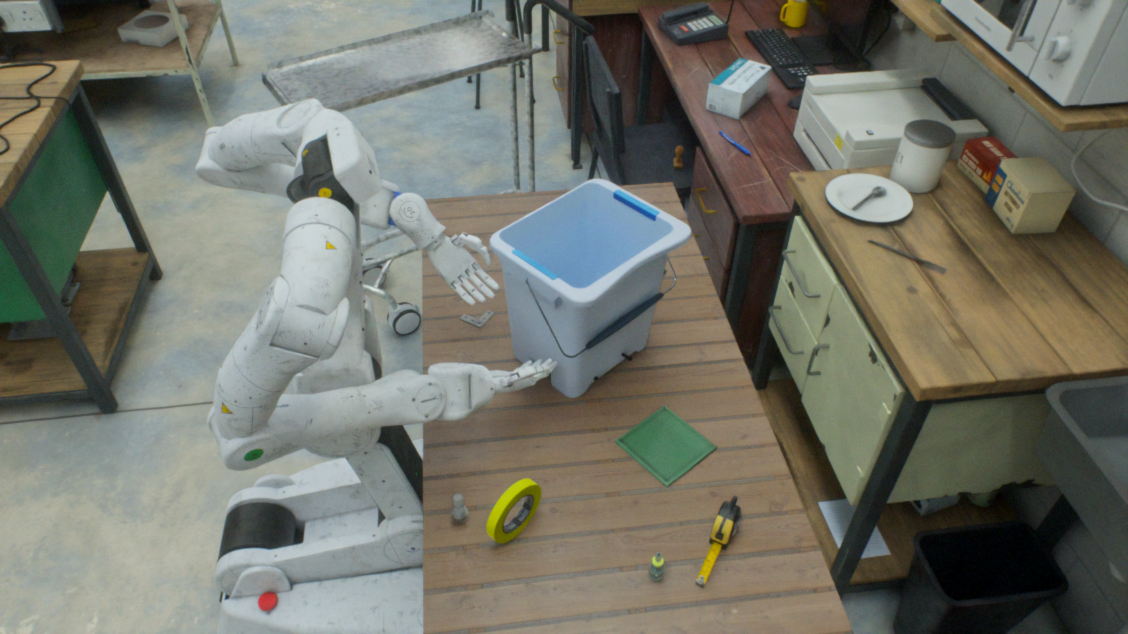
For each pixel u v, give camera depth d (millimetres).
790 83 2740
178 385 2770
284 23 4868
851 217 1947
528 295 1655
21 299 2336
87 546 2327
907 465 1834
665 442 1671
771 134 2530
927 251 1852
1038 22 1512
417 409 1423
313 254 1132
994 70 1635
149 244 3085
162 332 2956
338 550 1782
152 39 3829
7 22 3475
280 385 1175
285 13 4971
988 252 1849
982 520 2224
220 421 1216
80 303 2860
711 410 1744
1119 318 1692
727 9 3212
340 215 1212
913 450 1796
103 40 3890
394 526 1773
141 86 4296
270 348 1119
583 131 3732
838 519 2224
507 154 3826
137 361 2851
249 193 3592
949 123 2183
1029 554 1953
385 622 1759
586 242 1868
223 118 4061
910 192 2022
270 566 1785
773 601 1429
